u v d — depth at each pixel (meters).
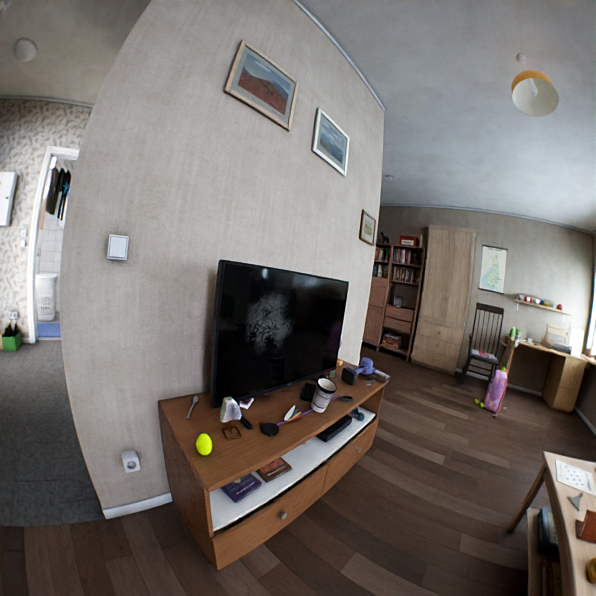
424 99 1.375
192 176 0.695
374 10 0.727
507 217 2.619
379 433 1.616
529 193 1.818
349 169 1.385
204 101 0.645
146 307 0.659
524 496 0.702
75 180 0.407
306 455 0.937
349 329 1.691
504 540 0.496
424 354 3.353
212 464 0.516
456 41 0.702
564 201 1.432
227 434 0.653
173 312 0.736
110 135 0.449
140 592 0.310
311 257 1.237
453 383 2.744
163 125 0.568
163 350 0.723
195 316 0.804
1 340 0.966
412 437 1.559
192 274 0.770
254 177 0.886
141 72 0.442
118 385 0.603
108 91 0.389
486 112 1.152
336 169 1.268
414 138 1.975
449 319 3.093
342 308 1.153
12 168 0.867
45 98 0.891
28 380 0.938
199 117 0.652
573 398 1.400
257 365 0.790
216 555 0.482
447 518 0.773
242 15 0.602
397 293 4.088
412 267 3.796
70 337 0.468
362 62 1.206
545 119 0.766
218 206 0.796
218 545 0.485
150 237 0.633
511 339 2.278
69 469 0.612
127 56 0.380
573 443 0.915
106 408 0.568
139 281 0.629
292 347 0.914
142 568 0.405
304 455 0.936
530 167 1.404
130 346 0.629
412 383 2.682
